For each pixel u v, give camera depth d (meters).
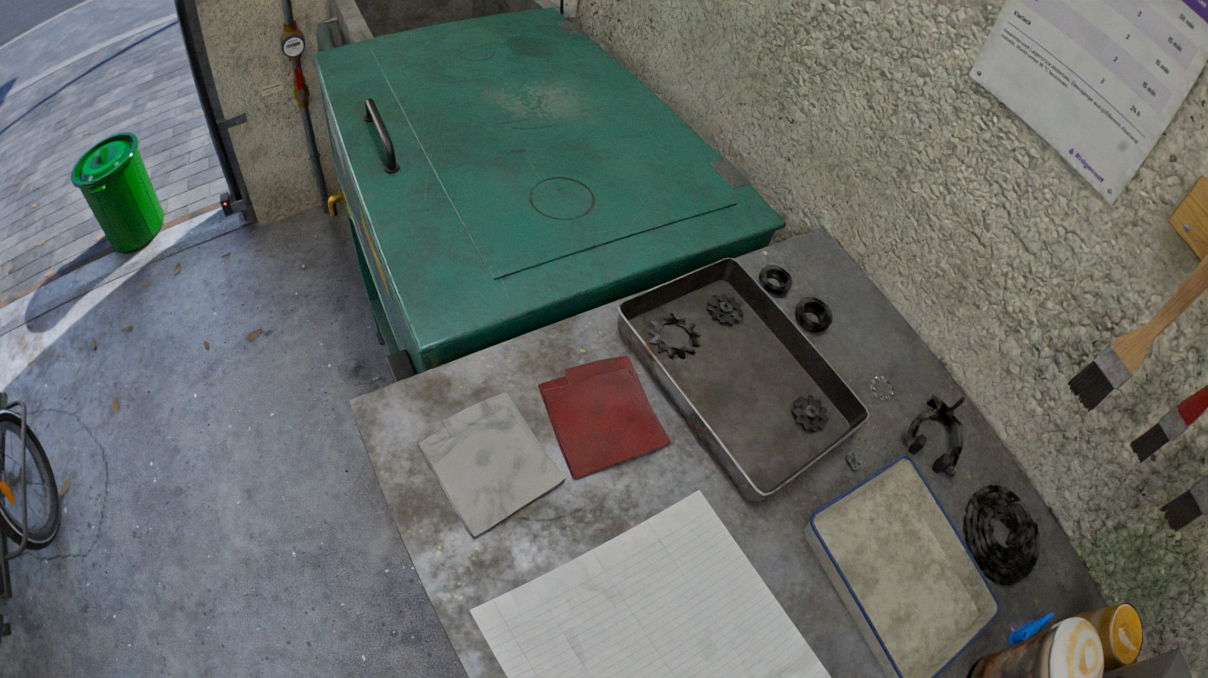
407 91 0.835
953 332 0.653
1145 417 0.424
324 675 1.043
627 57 1.070
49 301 1.442
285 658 1.043
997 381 0.608
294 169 1.714
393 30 1.479
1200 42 0.255
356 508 1.303
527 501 0.498
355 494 1.324
